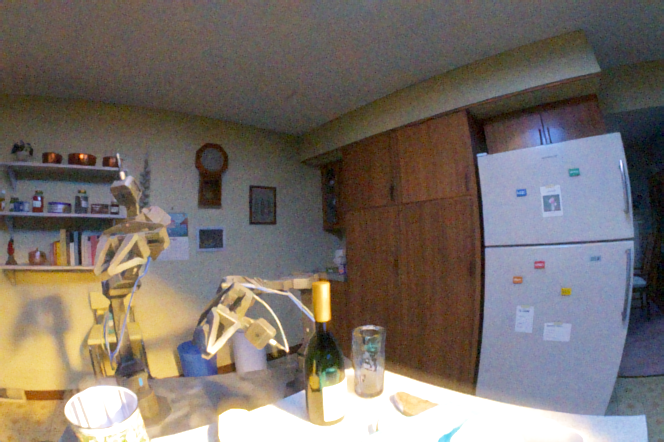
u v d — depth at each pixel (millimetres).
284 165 2830
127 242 349
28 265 1070
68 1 641
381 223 2116
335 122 2524
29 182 1207
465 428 317
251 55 1460
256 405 718
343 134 2438
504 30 1121
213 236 2234
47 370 1102
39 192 1215
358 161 2318
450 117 1665
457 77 1585
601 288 811
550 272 1027
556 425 247
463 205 1605
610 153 794
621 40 807
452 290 1632
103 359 1452
